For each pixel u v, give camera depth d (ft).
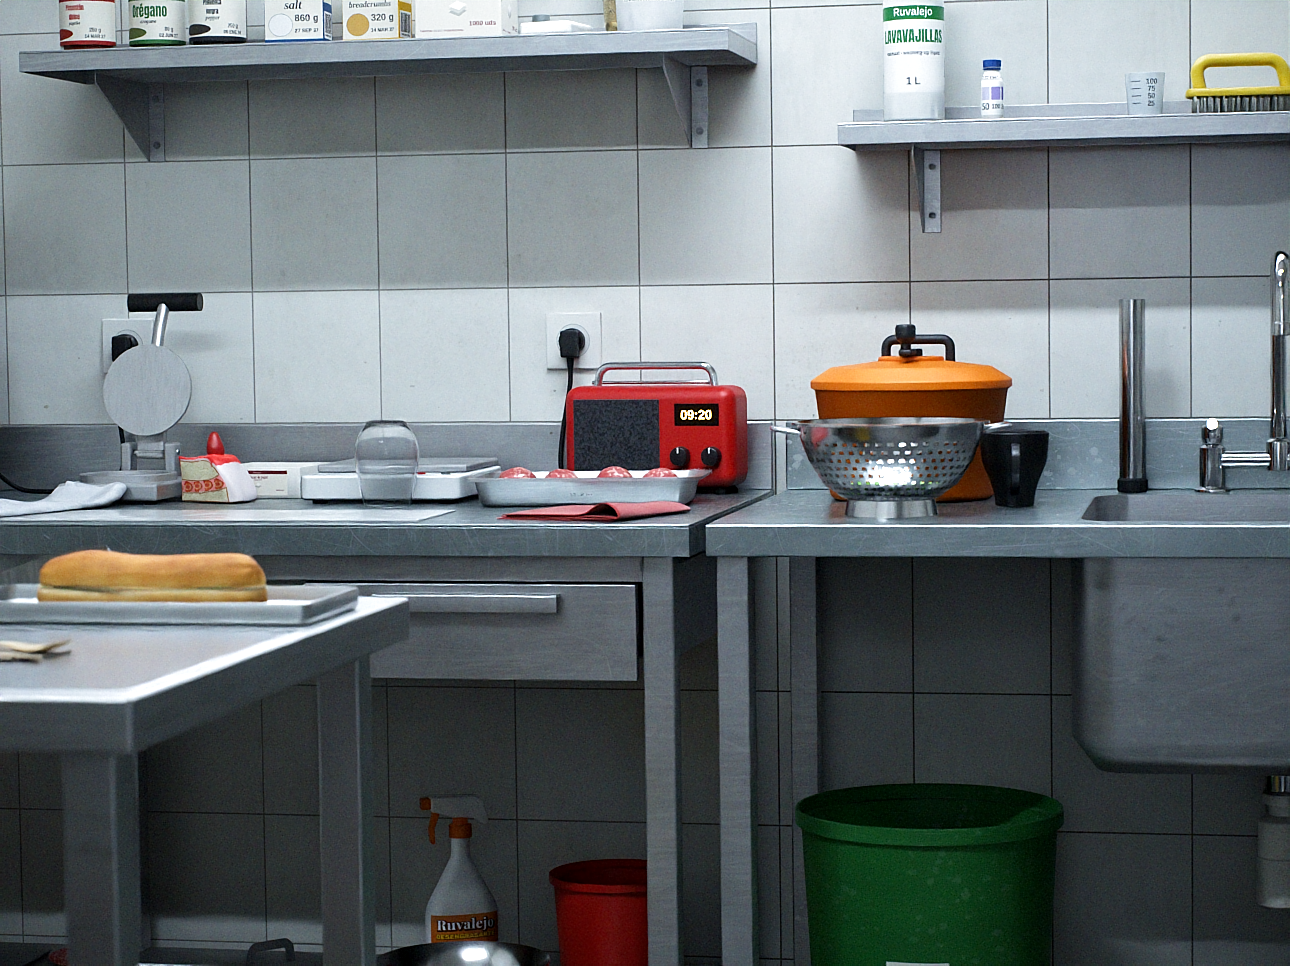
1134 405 13.139
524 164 13.989
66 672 7.046
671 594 11.719
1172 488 13.370
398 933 14.359
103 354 14.454
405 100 14.087
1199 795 13.534
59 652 7.423
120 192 14.407
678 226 13.858
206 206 14.323
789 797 13.923
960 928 12.037
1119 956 13.655
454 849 13.592
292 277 14.257
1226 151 13.327
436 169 14.078
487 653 11.918
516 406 14.072
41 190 14.490
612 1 13.567
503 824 14.216
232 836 14.501
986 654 13.691
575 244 13.963
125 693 6.644
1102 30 13.404
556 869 13.459
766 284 13.791
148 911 14.426
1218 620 11.371
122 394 13.813
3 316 14.572
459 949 13.040
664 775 11.771
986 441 12.345
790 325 13.780
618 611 11.797
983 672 13.700
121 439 14.306
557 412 14.033
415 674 11.985
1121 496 13.025
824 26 13.659
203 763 14.508
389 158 14.121
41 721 6.610
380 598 8.772
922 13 13.074
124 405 13.805
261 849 14.475
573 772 14.129
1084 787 13.638
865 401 12.581
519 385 14.062
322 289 14.230
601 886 13.041
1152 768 11.539
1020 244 13.540
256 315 14.306
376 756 14.325
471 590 11.915
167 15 13.729
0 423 14.611
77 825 6.749
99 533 12.105
